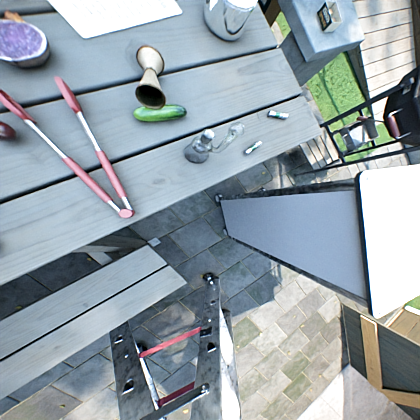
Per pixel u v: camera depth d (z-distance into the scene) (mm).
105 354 958
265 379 1375
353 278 357
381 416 2031
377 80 1516
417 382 1198
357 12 1279
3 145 226
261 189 1178
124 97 269
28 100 232
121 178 276
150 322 1032
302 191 415
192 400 454
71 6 238
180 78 296
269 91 359
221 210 1143
